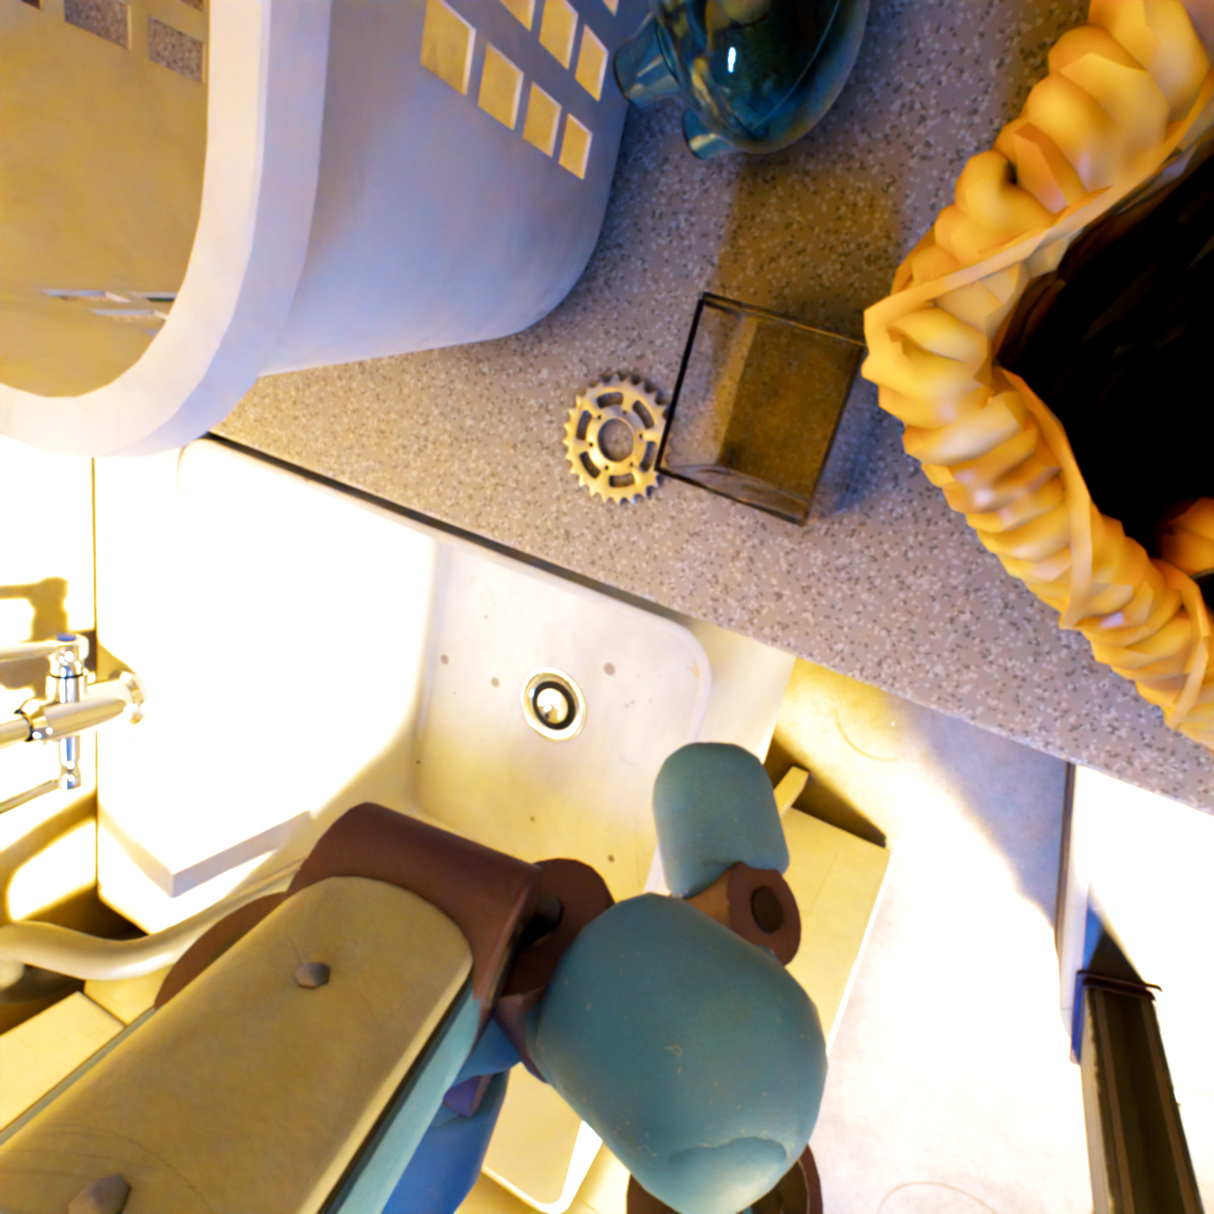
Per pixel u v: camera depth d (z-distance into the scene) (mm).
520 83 304
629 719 873
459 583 930
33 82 402
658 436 427
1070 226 119
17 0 389
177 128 454
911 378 138
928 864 1347
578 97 348
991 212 121
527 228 346
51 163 410
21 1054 687
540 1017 69
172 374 216
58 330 304
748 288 395
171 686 691
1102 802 972
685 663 830
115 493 664
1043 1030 1326
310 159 200
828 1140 1552
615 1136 62
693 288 406
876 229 365
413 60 247
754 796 122
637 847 906
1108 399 327
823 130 365
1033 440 142
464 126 280
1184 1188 739
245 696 752
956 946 1358
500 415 470
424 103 257
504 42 286
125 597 690
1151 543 174
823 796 1400
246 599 715
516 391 462
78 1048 701
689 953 66
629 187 409
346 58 222
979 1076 1392
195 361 212
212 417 232
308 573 766
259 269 202
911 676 403
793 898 119
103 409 231
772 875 119
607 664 870
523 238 347
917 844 1347
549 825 953
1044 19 323
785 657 731
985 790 1280
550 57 317
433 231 286
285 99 189
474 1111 91
